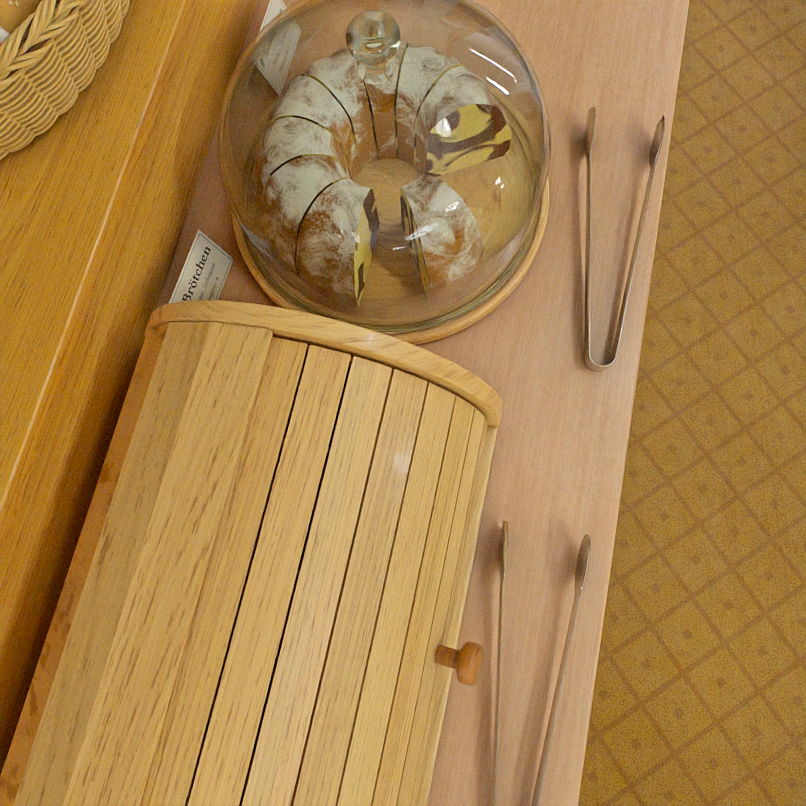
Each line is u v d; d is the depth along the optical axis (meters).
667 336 1.422
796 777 1.206
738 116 1.551
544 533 0.512
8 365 0.433
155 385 0.413
